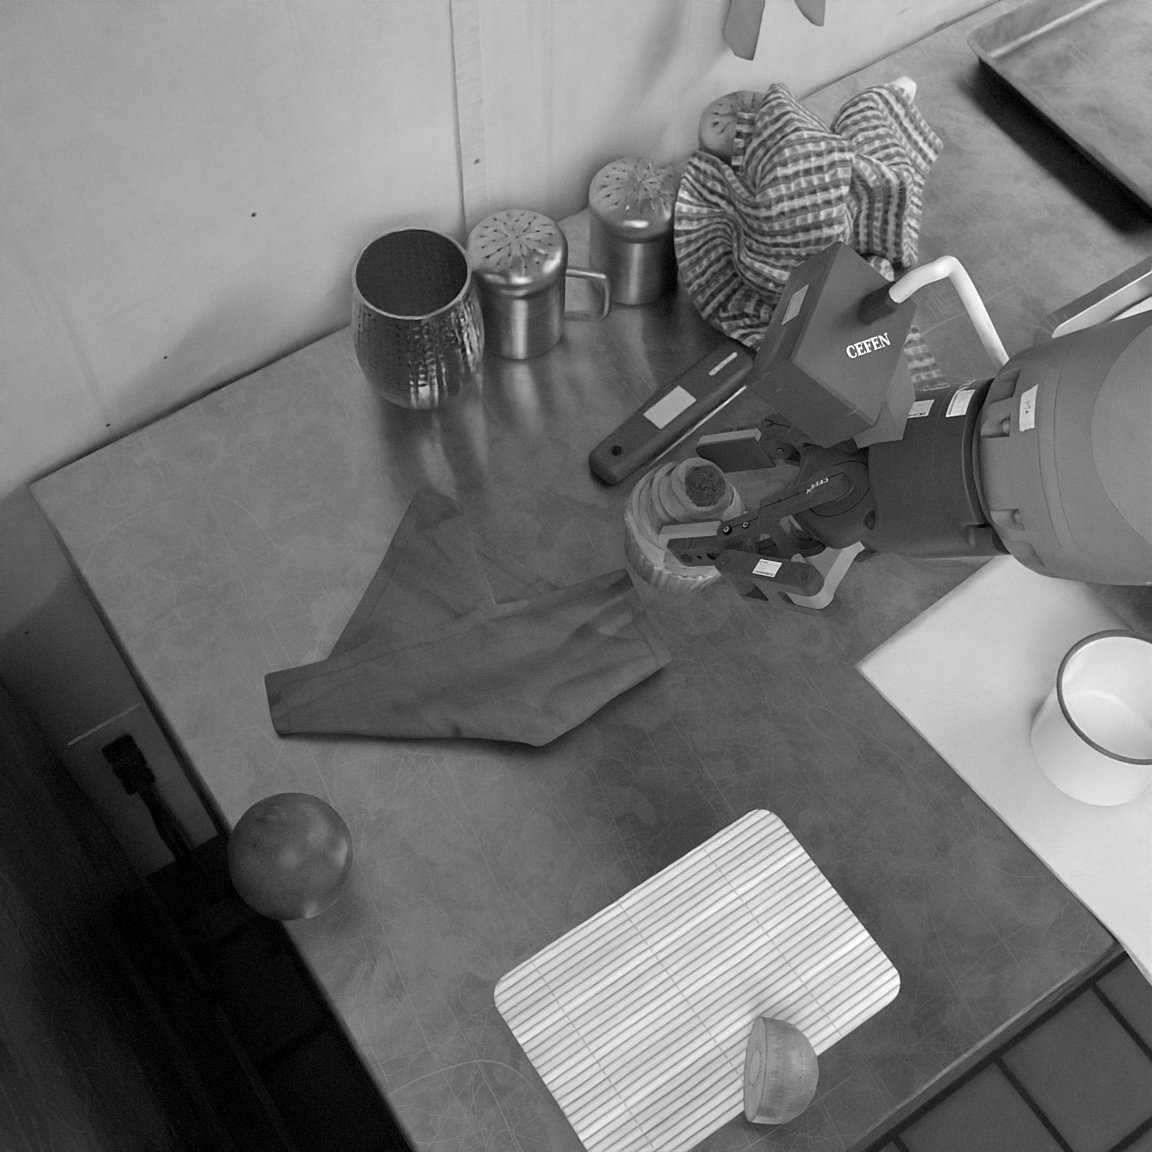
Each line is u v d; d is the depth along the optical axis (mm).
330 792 928
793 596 659
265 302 1072
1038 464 572
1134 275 1059
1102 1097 1711
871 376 597
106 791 1472
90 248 939
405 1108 837
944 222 1168
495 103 1055
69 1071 484
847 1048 856
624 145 1177
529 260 1024
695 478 723
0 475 1047
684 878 901
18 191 875
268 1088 1704
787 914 891
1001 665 975
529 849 912
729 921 889
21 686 1254
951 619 991
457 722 935
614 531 1025
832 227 1026
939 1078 850
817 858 912
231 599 995
